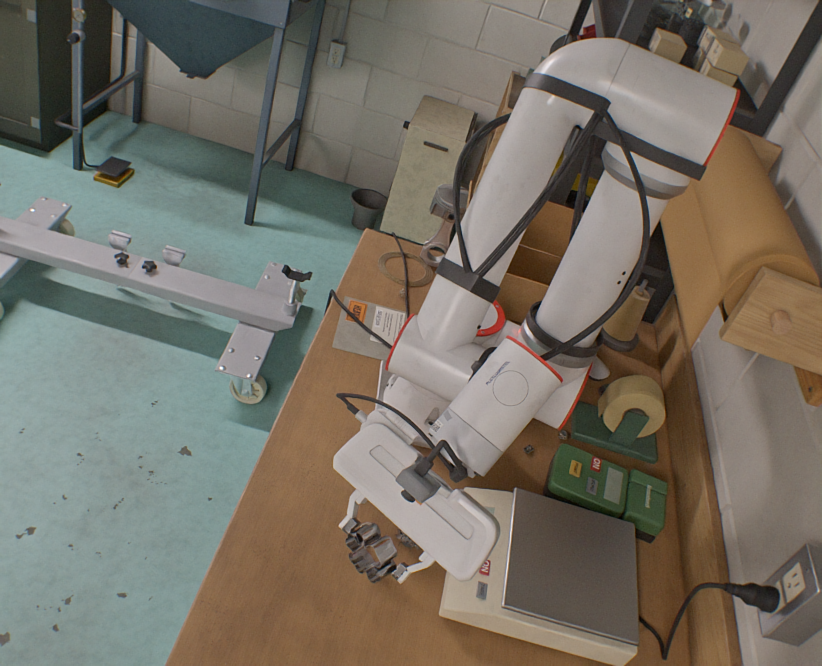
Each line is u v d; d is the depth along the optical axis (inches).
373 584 37.15
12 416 79.96
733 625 36.31
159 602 68.74
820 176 43.00
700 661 37.18
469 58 119.17
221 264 110.43
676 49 57.41
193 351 95.36
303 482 40.90
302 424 44.10
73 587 67.35
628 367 57.00
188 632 32.63
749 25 63.36
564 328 38.95
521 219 32.83
